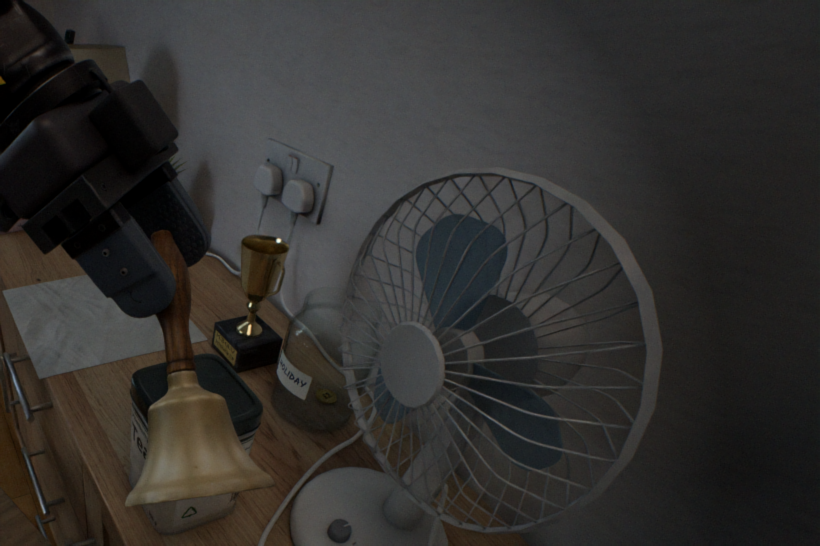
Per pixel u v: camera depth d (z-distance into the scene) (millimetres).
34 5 1403
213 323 764
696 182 315
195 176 958
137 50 1019
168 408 262
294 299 787
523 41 382
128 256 251
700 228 319
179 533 488
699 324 330
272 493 526
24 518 643
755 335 309
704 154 310
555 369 295
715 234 313
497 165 429
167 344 283
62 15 1372
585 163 366
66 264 898
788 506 317
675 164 322
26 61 217
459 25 423
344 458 565
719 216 310
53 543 1381
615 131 345
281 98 673
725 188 305
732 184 303
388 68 503
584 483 428
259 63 690
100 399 630
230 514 506
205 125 872
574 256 391
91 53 828
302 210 670
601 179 359
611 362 385
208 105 844
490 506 534
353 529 459
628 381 377
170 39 888
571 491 441
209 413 259
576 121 364
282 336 744
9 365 791
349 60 546
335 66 568
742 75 291
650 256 344
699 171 313
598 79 346
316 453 570
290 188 673
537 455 467
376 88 525
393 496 457
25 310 778
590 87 351
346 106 573
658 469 372
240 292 838
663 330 348
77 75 220
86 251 260
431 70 459
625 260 203
